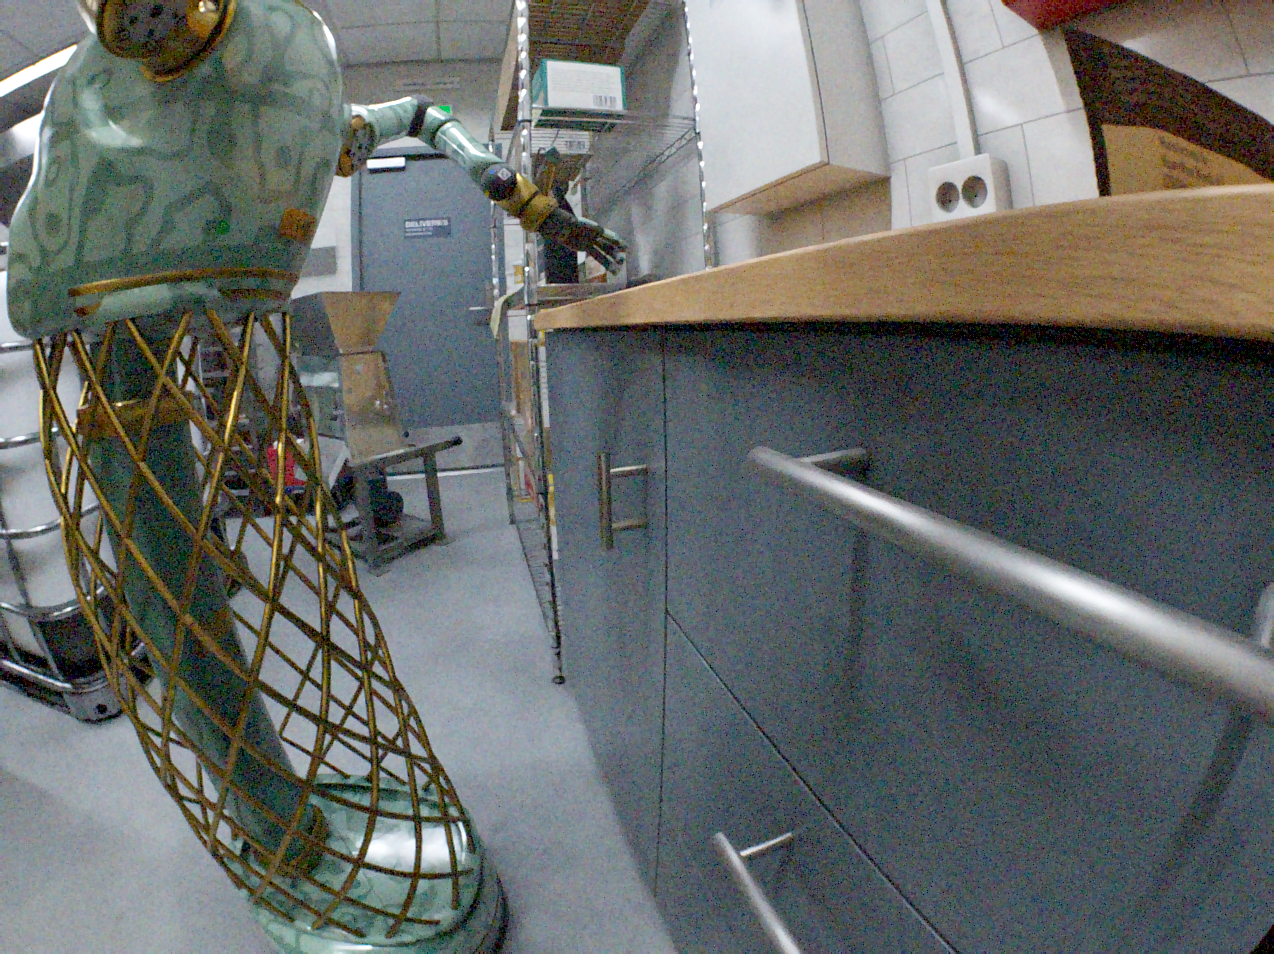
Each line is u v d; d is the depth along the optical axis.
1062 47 0.303
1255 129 0.052
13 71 1.172
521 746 0.942
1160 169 0.074
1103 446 0.087
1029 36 0.338
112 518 0.284
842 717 0.190
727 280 0.248
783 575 0.243
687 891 0.371
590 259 1.660
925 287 0.130
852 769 0.177
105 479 0.334
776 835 0.218
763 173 0.712
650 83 1.419
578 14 1.186
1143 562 0.072
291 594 1.565
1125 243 0.066
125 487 0.341
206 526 0.306
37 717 0.614
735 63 0.729
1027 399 0.112
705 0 0.775
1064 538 0.098
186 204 0.281
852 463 0.179
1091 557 0.088
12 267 0.240
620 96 1.065
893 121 0.586
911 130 0.559
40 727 0.590
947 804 0.120
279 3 0.283
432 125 0.695
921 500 0.154
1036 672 0.100
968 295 0.114
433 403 3.124
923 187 0.562
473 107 2.899
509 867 0.625
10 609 0.625
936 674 0.140
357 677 0.574
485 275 3.110
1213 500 0.054
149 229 0.272
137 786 0.586
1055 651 0.095
